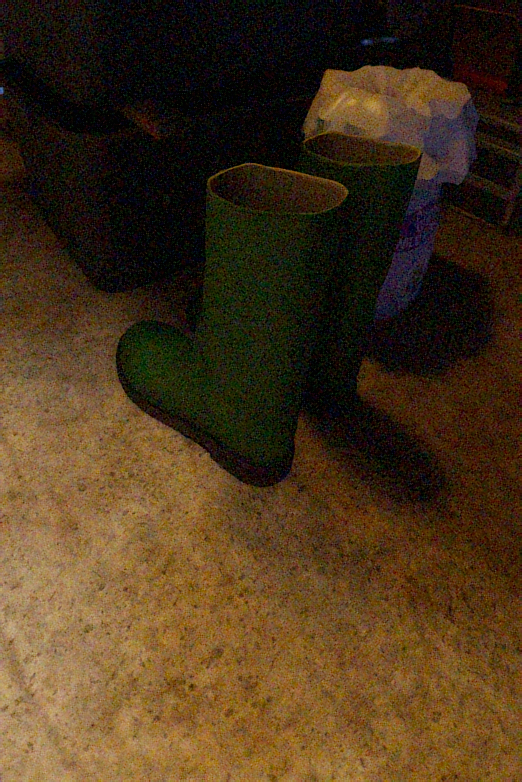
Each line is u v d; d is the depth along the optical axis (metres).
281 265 0.384
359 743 0.326
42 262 0.845
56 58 0.630
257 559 0.465
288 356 0.434
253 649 0.391
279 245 0.376
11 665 0.353
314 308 0.417
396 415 0.637
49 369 0.648
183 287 0.827
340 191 0.408
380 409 0.644
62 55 0.613
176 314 0.769
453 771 0.303
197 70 0.722
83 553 0.451
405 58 1.432
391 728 0.337
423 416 0.638
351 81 0.705
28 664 0.356
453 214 1.131
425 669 0.380
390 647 0.398
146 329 0.663
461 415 0.642
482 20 1.127
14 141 1.256
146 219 0.746
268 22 0.770
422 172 0.618
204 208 0.822
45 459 0.535
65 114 0.993
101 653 0.374
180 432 0.588
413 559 0.473
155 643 0.388
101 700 0.341
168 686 0.358
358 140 0.547
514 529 0.503
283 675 0.374
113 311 0.760
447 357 0.736
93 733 0.317
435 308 0.836
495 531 0.502
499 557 0.475
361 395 0.662
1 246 0.871
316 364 0.596
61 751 0.301
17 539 0.452
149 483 0.526
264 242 0.381
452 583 0.451
